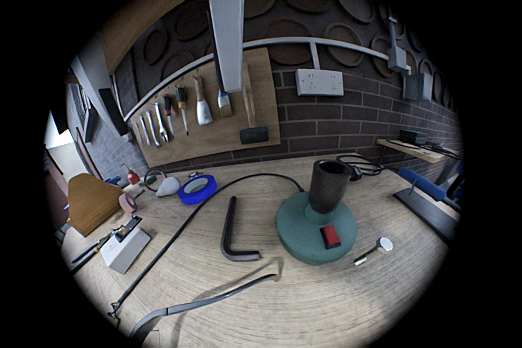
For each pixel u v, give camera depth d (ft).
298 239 0.294
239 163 1.381
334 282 0.172
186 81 0.850
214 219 0.552
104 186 0.515
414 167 0.937
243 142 0.998
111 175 2.304
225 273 0.275
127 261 0.203
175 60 0.745
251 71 0.798
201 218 0.565
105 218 0.456
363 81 0.647
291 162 1.126
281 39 0.590
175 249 0.358
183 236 0.437
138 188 1.173
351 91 0.756
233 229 0.477
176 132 1.178
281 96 0.941
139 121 1.097
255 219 0.522
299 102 0.946
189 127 1.137
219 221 0.536
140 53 0.585
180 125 1.128
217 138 1.188
